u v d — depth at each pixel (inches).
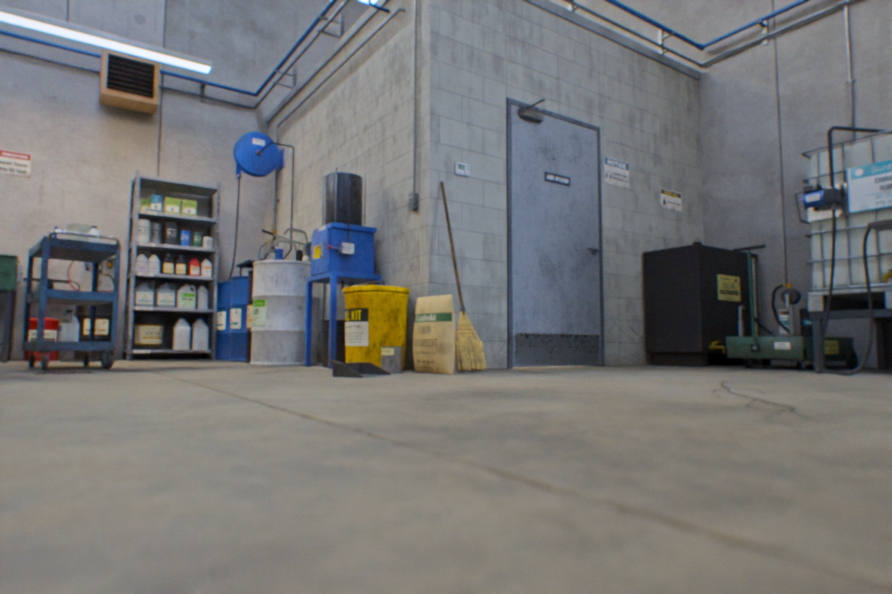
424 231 159.38
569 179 190.07
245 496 26.79
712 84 233.98
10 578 17.36
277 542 20.61
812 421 54.42
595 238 195.63
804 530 22.23
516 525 22.68
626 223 206.11
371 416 56.61
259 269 190.33
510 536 21.37
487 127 171.89
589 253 193.41
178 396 76.88
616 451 38.58
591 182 196.37
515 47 180.65
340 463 34.28
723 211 227.39
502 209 173.11
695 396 80.59
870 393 87.15
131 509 24.61
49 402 68.39
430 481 29.89
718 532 21.98
